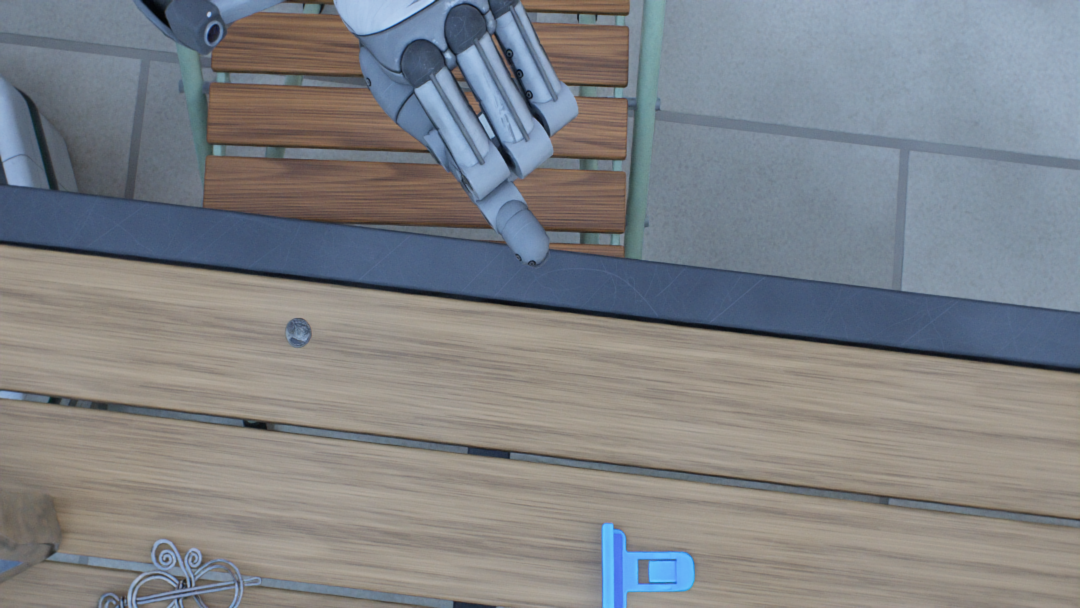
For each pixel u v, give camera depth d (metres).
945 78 1.955
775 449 1.153
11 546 1.041
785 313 1.166
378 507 1.146
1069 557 1.144
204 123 1.521
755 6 1.966
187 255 1.170
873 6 1.967
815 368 1.161
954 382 1.160
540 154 0.736
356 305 1.166
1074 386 1.160
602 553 1.135
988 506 1.149
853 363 1.162
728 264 1.923
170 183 1.933
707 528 1.145
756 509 1.147
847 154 1.942
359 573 1.140
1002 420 1.157
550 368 1.160
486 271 1.169
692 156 1.941
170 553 1.134
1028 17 1.966
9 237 1.171
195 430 1.153
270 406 1.156
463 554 1.142
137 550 1.141
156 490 1.147
